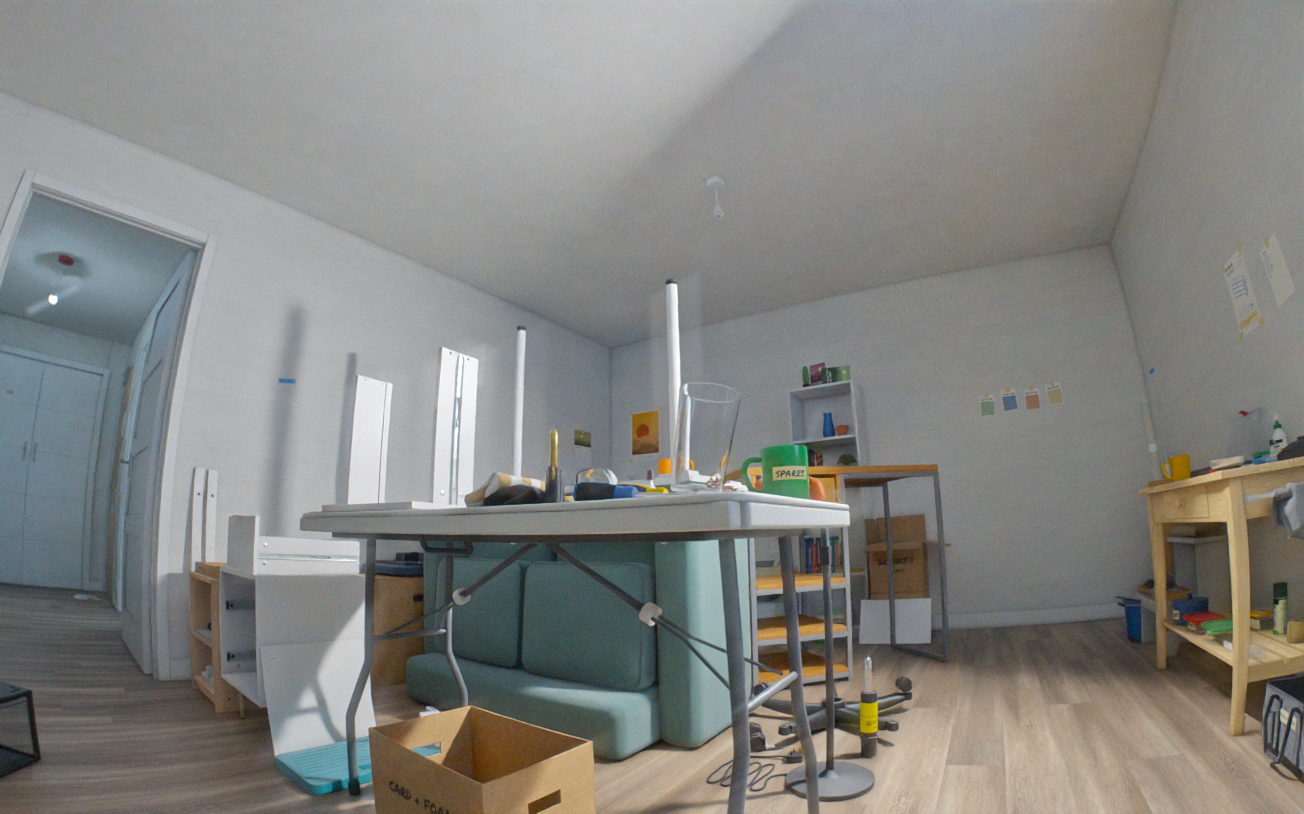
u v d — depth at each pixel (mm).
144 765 962
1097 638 2296
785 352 4119
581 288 3796
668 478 1768
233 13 1316
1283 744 653
